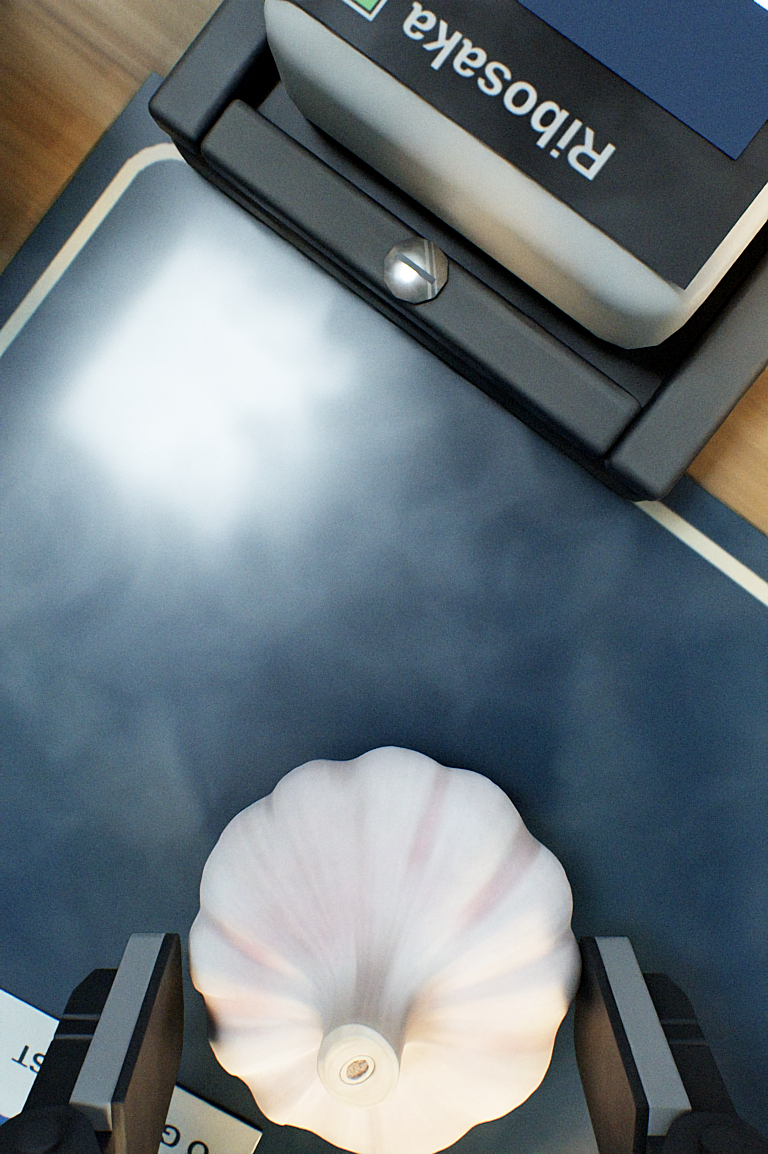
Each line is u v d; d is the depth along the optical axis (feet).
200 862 0.627
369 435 0.624
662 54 0.459
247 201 0.600
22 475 0.641
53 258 0.642
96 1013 0.495
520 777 0.613
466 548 0.618
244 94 0.577
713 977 0.602
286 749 0.624
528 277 0.533
